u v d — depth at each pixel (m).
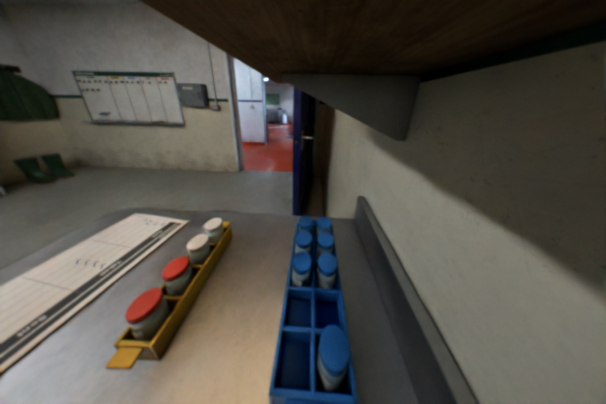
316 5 0.057
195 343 0.164
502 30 0.071
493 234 0.099
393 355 0.159
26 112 1.680
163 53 1.630
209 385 0.140
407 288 0.164
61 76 1.759
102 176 1.841
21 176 1.707
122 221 0.325
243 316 0.186
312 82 0.179
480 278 0.105
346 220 0.347
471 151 0.115
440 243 0.138
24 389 0.135
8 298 0.195
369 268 0.245
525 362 0.082
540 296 0.078
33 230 1.056
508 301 0.090
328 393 0.122
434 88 0.155
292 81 0.180
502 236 0.094
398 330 0.166
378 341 0.168
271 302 0.199
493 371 0.095
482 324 0.102
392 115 0.186
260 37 0.085
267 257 0.258
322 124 1.791
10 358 0.150
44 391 0.135
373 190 0.291
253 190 1.619
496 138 0.100
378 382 0.143
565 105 0.073
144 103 1.798
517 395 0.084
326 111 1.558
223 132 1.881
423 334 0.131
